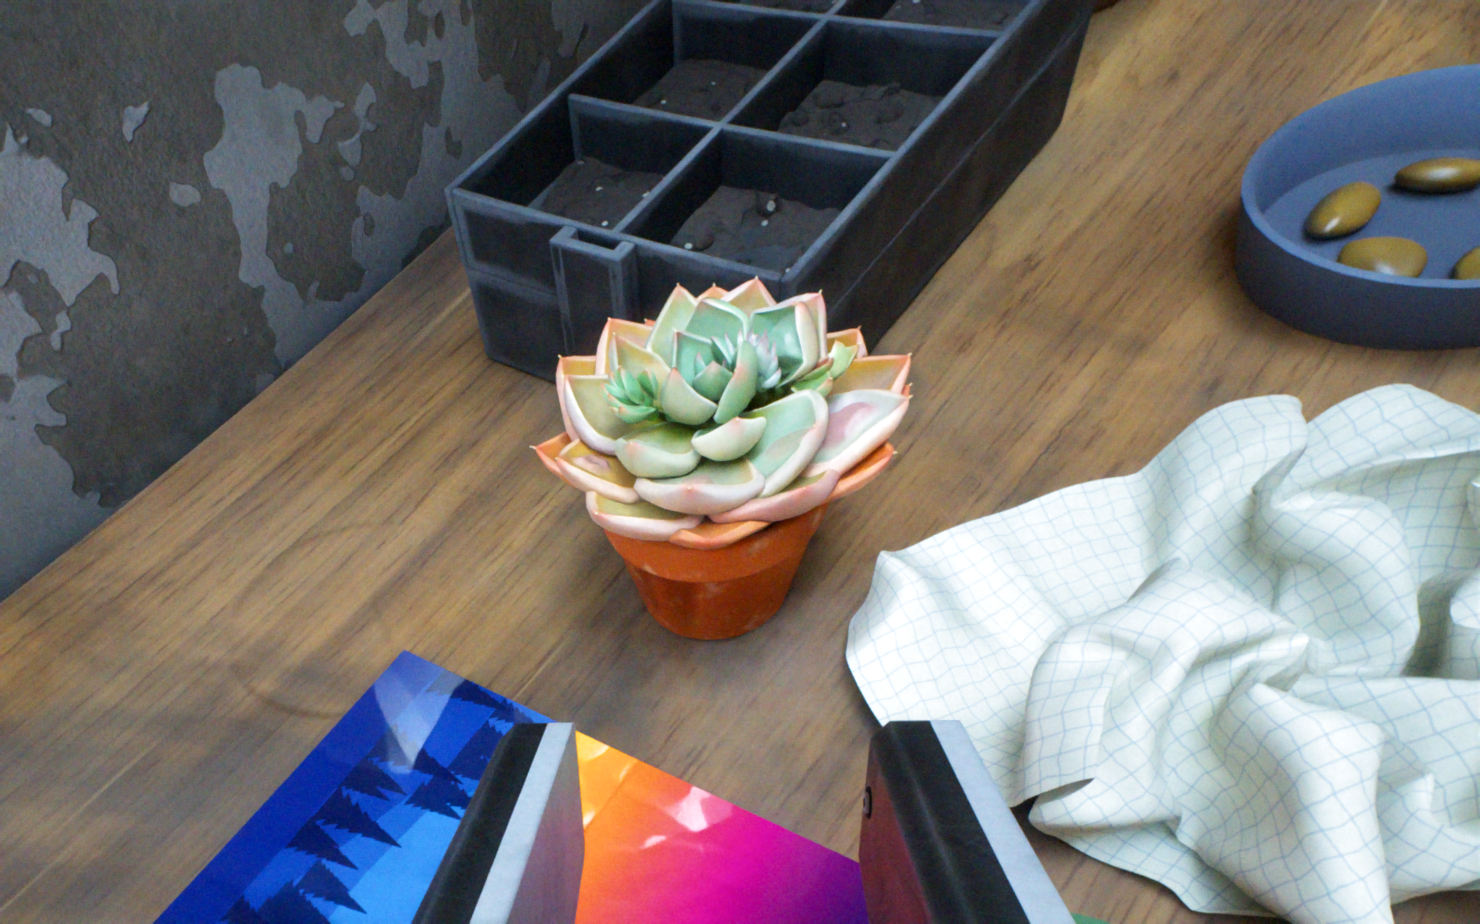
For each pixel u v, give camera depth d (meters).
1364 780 0.191
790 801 0.253
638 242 0.294
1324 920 0.192
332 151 0.381
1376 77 0.366
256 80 0.349
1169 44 0.400
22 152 0.305
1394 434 0.253
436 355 0.381
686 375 0.242
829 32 0.347
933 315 0.344
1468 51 0.364
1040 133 0.371
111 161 0.324
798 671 0.274
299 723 0.293
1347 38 0.381
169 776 0.290
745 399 0.230
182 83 0.331
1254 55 0.386
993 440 0.309
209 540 0.344
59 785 0.294
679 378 0.229
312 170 0.378
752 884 0.241
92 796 0.290
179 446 0.380
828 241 0.280
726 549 0.244
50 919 0.269
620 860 0.250
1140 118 0.380
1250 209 0.308
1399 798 0.206
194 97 0.336
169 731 0.299
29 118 0.303
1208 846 0.221
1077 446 0.302
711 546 0.225
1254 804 0.209
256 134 0.356
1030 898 0.079
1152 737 0.210
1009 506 0.294
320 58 0.364
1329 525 0.238
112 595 0.336
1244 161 0.356
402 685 0.294
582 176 0.354
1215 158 0.360
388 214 0.412
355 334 0.396
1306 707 0.197
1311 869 0.193
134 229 0.337
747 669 0.278
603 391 0.236
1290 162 0.331
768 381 0.234
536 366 0.358
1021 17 0.317
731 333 0.241
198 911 0.262
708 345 0.239
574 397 0.245
